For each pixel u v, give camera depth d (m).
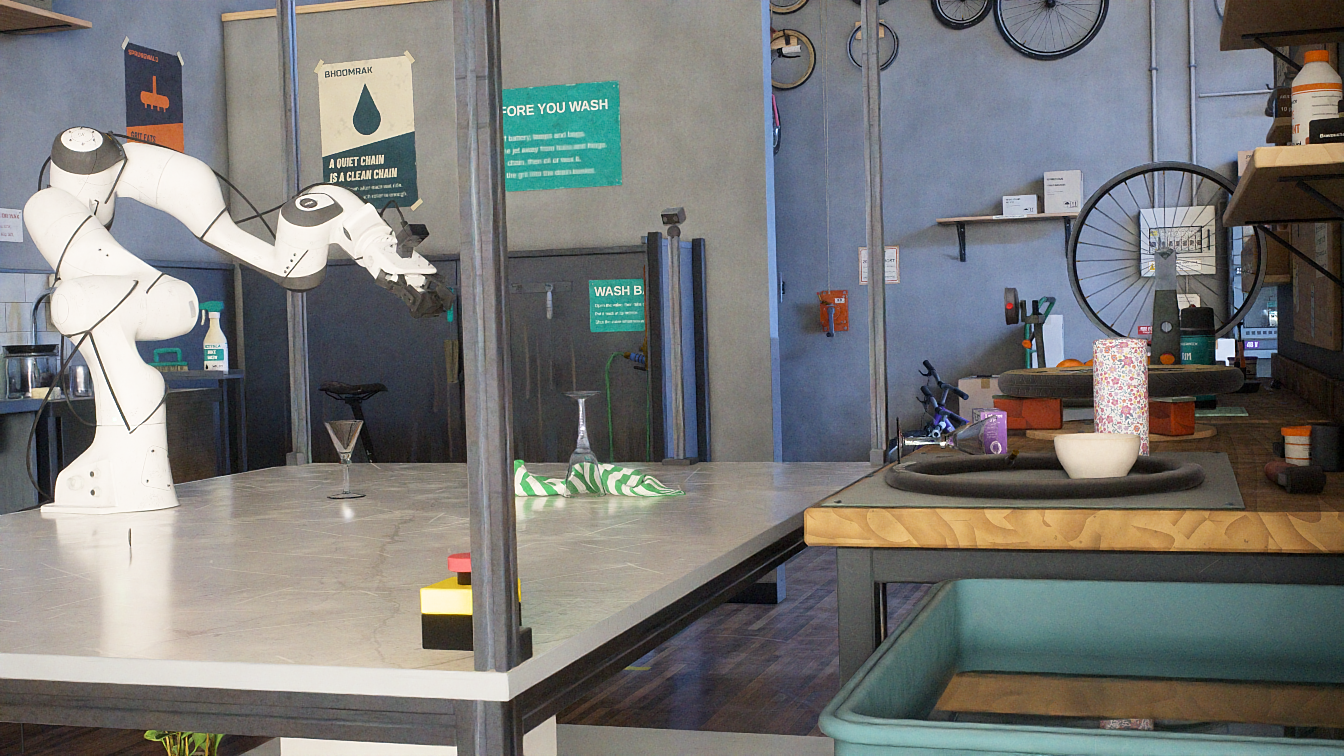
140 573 1.911
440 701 1.328
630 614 1.598
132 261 2.680
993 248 9.889
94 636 1.511
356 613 1.595
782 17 10.228
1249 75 9.399
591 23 6.119
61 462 5.157
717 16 5.967
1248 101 9.407
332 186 2.951
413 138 6.364
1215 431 2.532
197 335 6.360
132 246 6.006
